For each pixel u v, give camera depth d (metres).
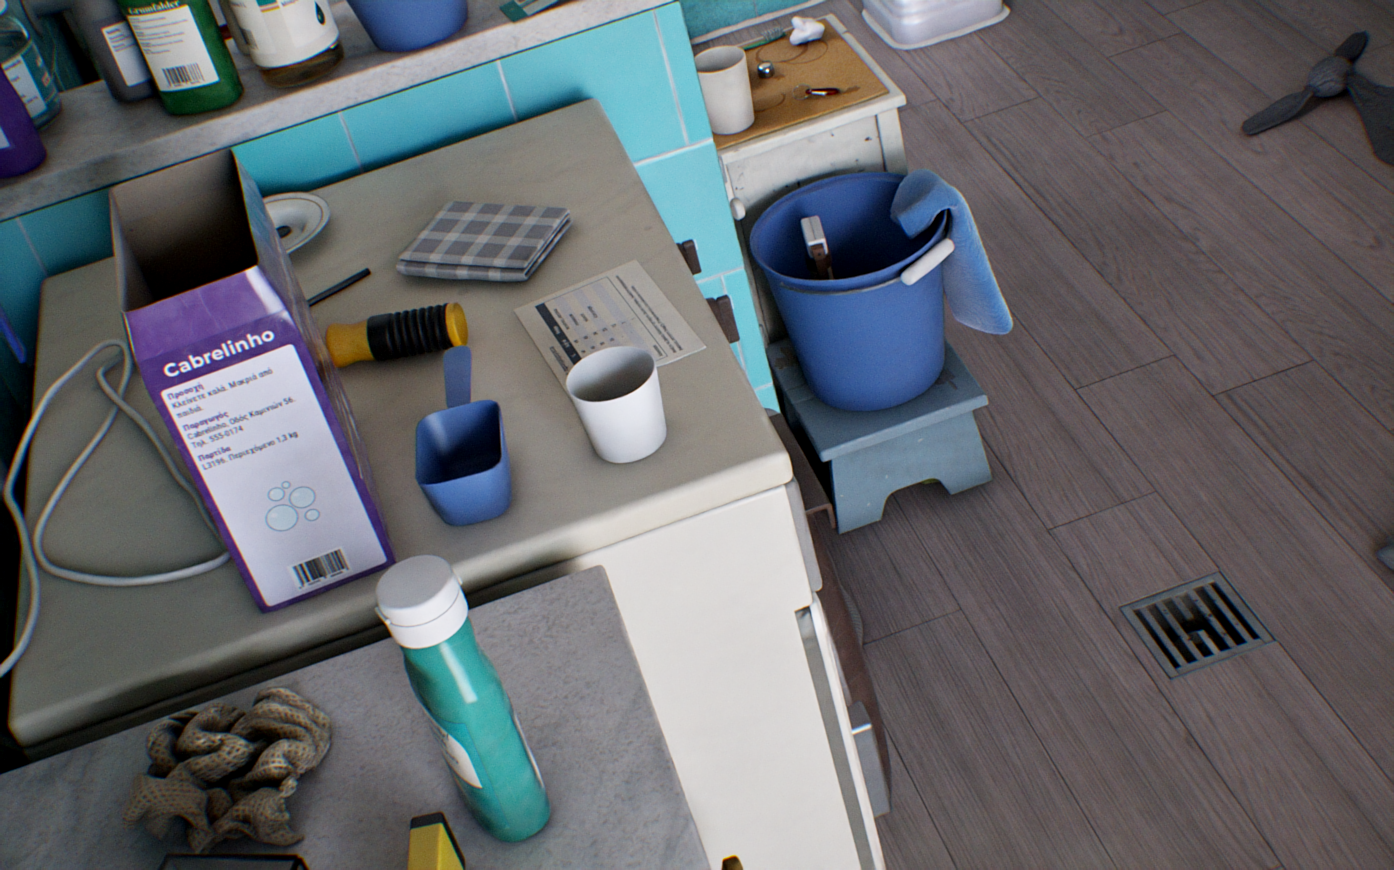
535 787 0.959
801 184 2.409
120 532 1.285
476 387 1.329
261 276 1.053
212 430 1.089
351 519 1.153
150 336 1.048
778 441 1.200
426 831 0.936
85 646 1.191
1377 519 2.202
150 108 1.684
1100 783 1.981
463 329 1.374
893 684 2.166
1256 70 3.106
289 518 1.138
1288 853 1.857
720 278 1.859
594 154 1.576
